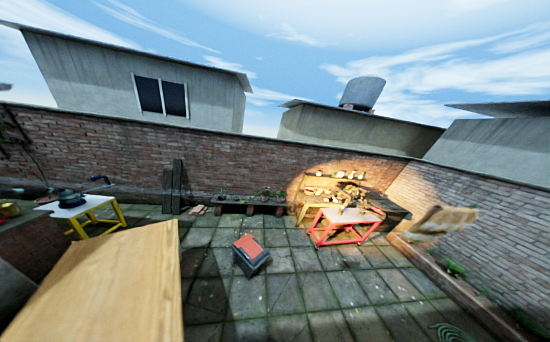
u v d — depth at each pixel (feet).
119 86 9.686
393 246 7.945
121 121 5.880
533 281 4.563
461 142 9.347
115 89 9.746
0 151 5.924
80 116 5.606
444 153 10.087
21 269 3.842
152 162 6.942
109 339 2.023
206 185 8.005
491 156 8.072
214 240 6.540
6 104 5.107
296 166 8.030
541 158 6.661
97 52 8.704
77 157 6.417
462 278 5.974
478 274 5.610
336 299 4.947
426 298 5.445
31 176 6.618
